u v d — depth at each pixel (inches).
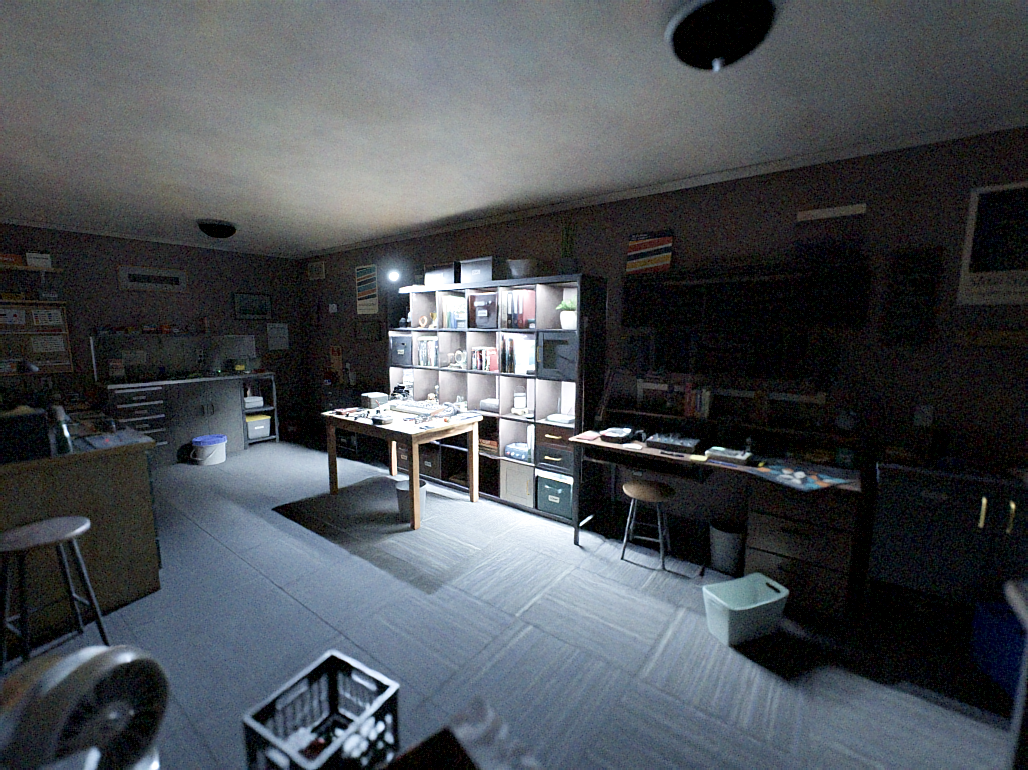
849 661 76.30
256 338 225.69
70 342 171.78
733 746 60.78
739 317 110.37
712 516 120.02
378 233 181.56
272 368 233.20
